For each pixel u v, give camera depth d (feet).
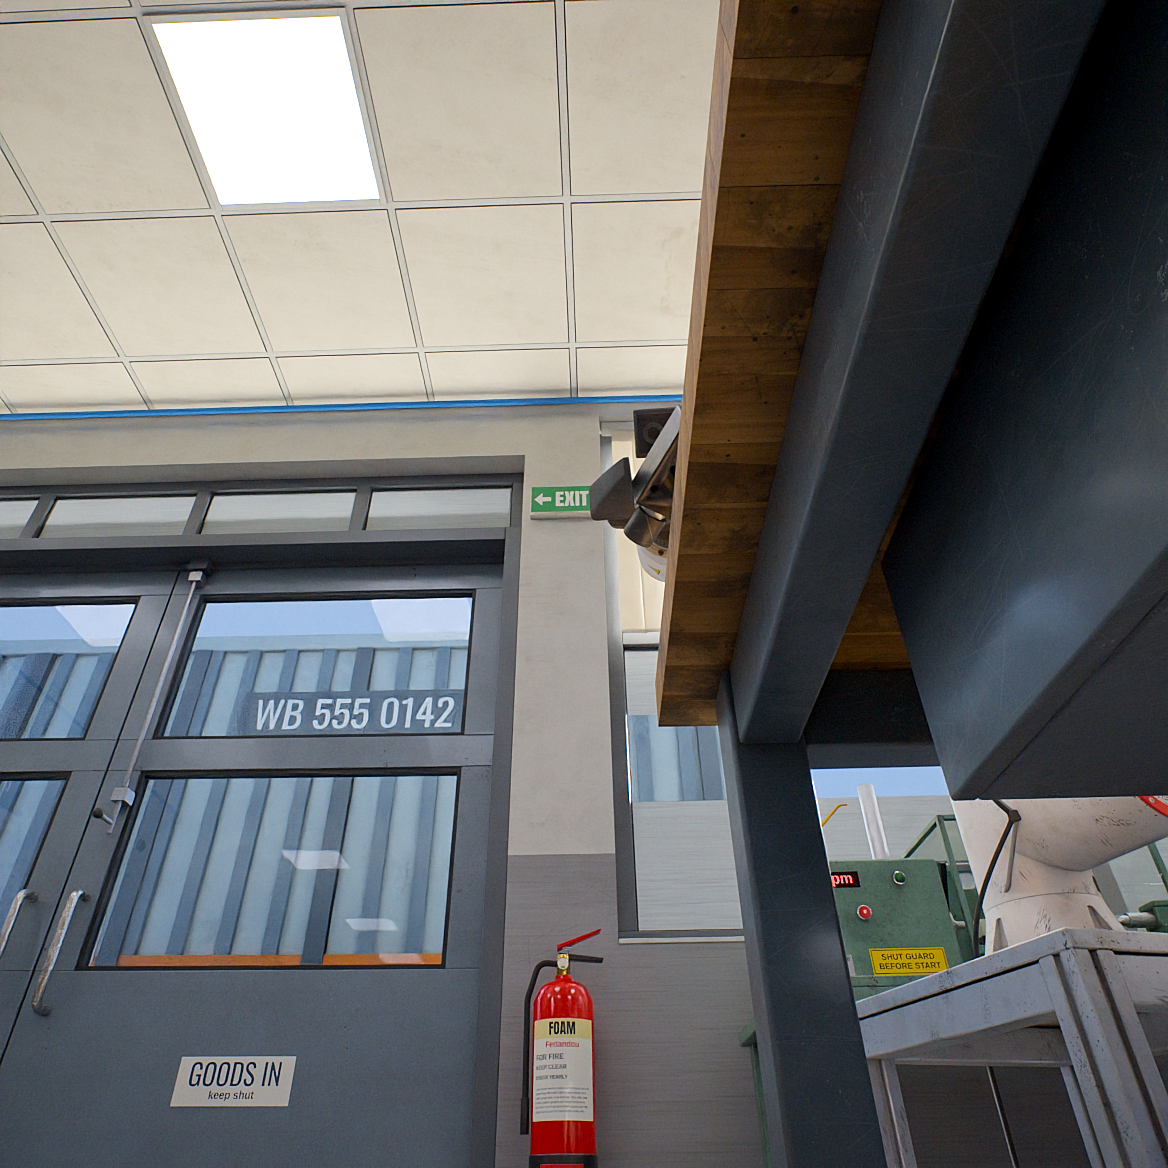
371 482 10.982
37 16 7.588
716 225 1.040
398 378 10.981
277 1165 6.411
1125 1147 1.882
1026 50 0.706
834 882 5.668
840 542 1.235
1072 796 1.172
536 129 8.436
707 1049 6.469
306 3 7.531
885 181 0.845
